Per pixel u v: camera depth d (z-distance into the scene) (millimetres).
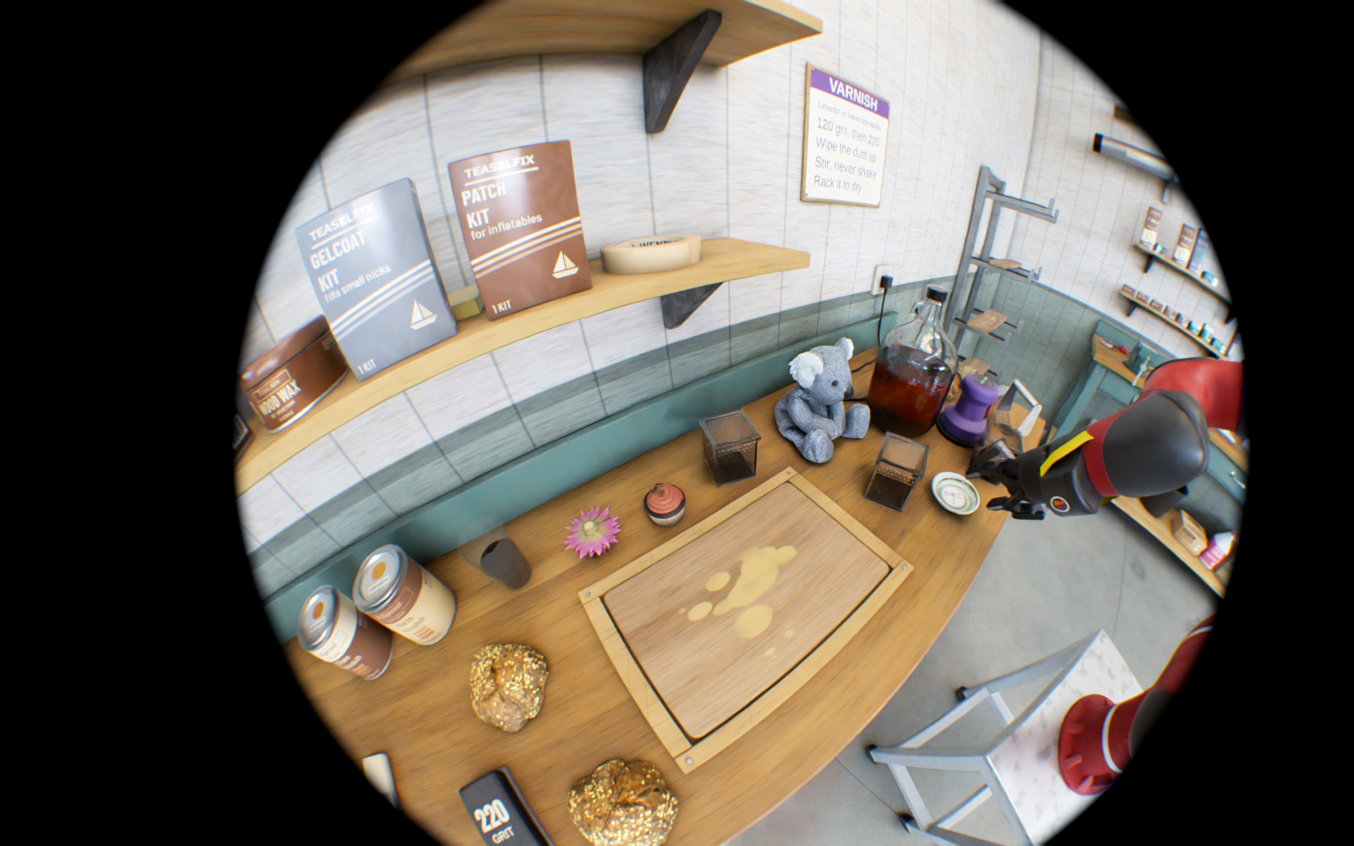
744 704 297
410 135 161
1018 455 355
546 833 164
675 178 392
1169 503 982
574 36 169
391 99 119
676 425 633
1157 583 950
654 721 281
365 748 154
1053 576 1160
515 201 181
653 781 225
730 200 464
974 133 747
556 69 211
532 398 442
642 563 437
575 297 247
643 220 404
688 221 446
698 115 347
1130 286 1057
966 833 464
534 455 470
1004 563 1259
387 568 273
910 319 1115
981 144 810
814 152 485
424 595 299
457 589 380
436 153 194
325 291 112
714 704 296
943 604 387
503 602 378
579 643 351
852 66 401
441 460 380
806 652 342
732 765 254
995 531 470
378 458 306
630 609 379
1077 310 1412
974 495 510
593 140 297
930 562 439
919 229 845
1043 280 1521
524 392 428
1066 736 278
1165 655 645
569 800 191
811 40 332
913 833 475
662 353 555
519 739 245
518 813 164
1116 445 195
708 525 489
